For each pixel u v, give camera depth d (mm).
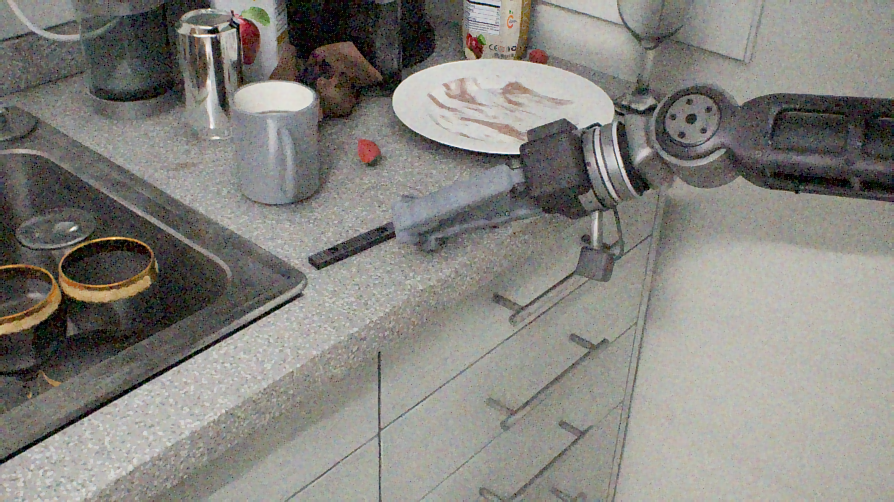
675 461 1453
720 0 1105
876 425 1200
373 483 967
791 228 1170
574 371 1130
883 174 652
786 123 699
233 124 907
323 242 883
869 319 1149
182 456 677
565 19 1269
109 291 825
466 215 857
